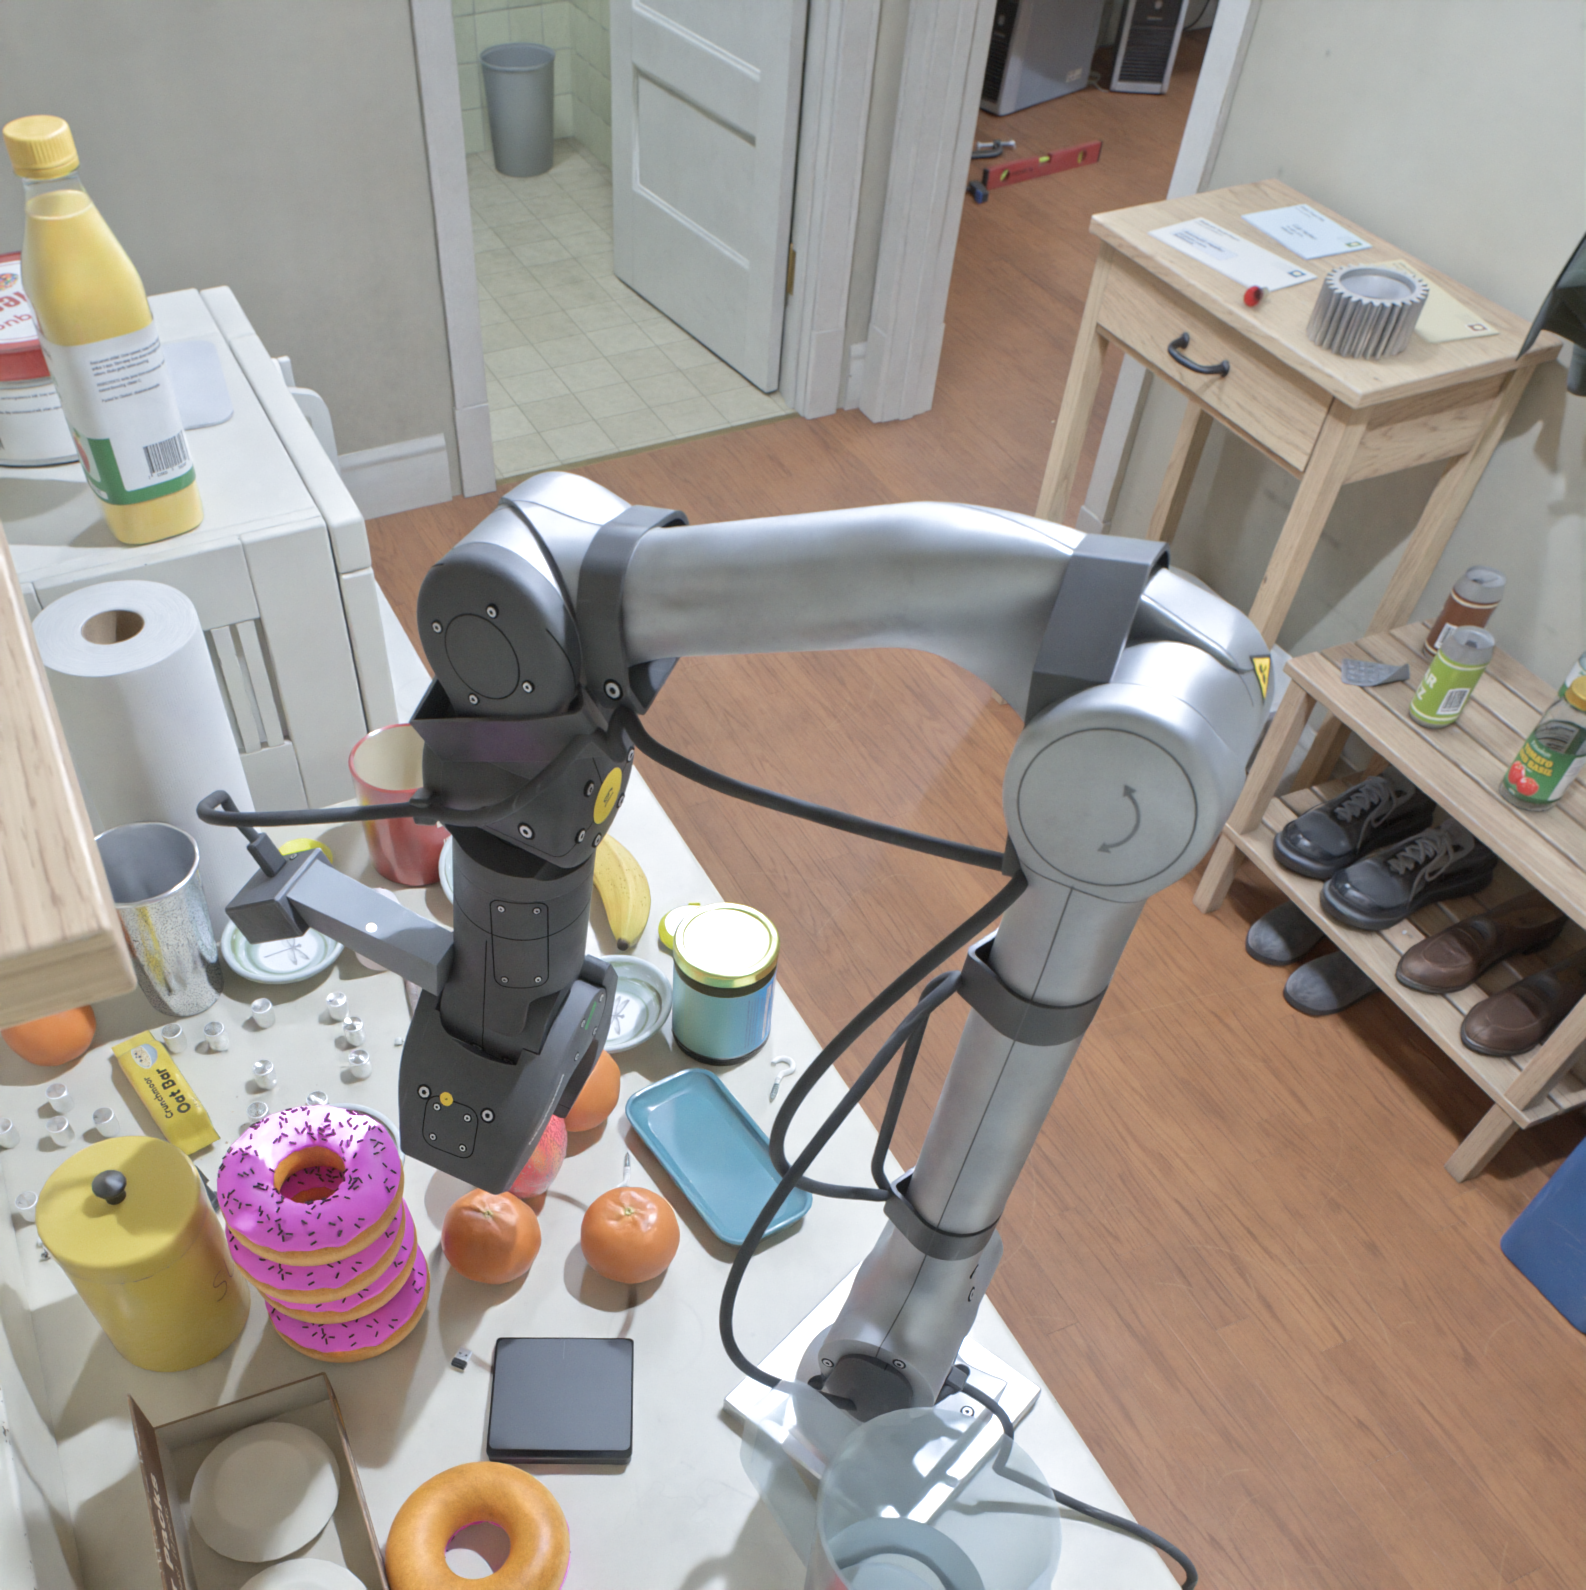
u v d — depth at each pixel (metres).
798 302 3.149
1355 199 1.993
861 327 3.204
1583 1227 1.792
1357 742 2.308
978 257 3.812
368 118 2.524
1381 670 1.958
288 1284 0.748
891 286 3.062
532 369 3.478
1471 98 1.798
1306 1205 1.990
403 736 1.048
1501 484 1.931
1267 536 2.341
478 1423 0.812
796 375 3.280
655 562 0.442
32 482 1.041
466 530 3.053
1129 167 4.154
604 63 4.002
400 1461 0.799
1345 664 1.971
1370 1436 1.782
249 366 1.146
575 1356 0.828
